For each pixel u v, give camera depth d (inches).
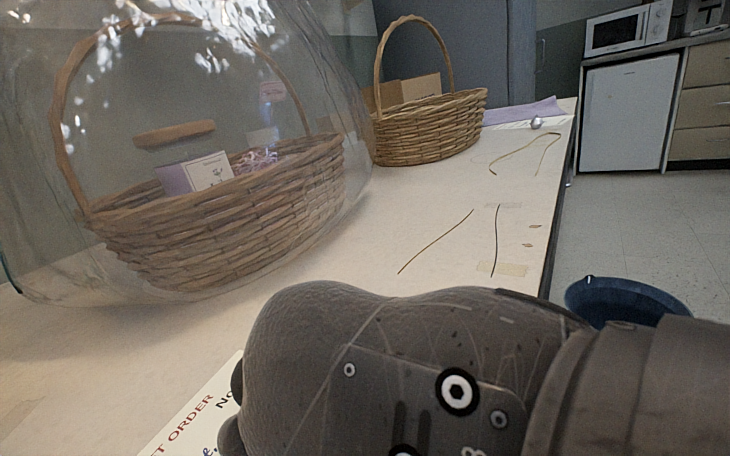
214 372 7.30
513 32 36.16
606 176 97.68
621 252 62.25
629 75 84.99
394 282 9.10
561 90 113.28
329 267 10.74
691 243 60.26
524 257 8.87
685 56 78.41
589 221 75.48
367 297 3.12
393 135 20.08
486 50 38.34
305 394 2.84
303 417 2.81
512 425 2.07
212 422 6.06
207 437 5.78
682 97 81.39
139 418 6.54
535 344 2.26
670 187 82.43
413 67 44.11
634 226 69.54
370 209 15.16
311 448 2.76
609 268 58.70
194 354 8.05
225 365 7.42
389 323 2.74
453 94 27.36
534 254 8.90
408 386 2.38
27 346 10.19
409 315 2.72
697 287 50.19
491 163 17.66
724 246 57.55
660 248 60.85
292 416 2.88
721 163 85.04
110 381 7.78
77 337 10.04
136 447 5.93
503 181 14.81
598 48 89.31
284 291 3.51
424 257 10.02
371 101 35.34
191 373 7.44
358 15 41.02
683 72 79.81
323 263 11.10
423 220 12.66
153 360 8.18
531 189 13.22
